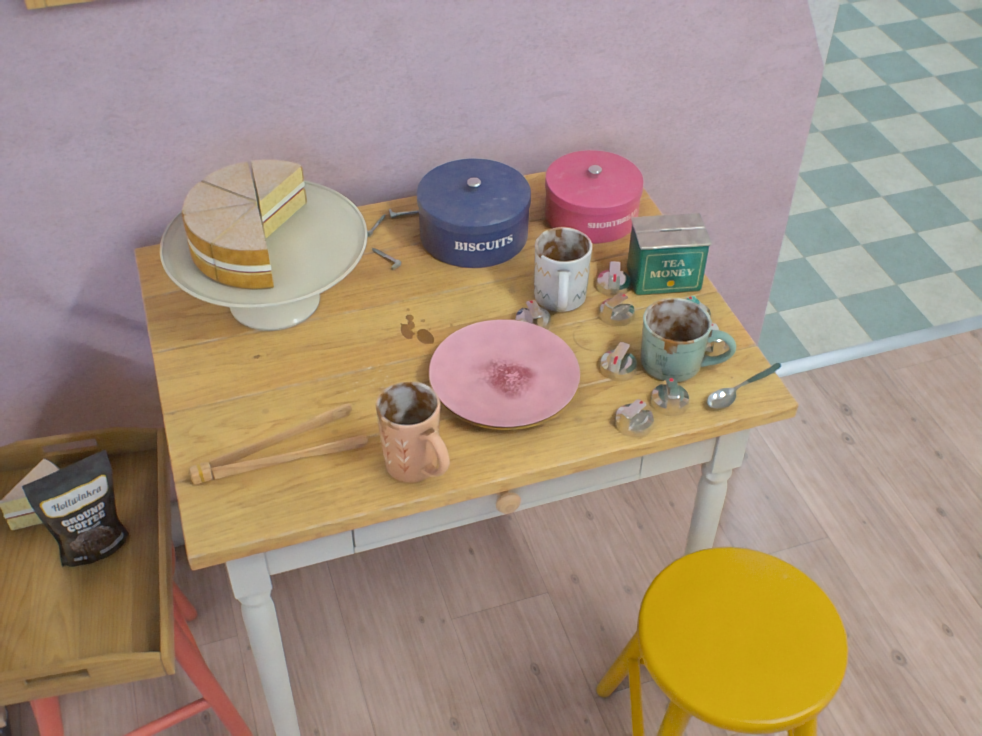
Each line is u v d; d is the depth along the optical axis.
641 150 1.945
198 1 1.522
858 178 3.137
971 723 1.987
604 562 2.220
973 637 2.109
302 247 1.557
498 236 1.663
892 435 2.464
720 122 1.959
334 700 2.006
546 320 1.598
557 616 2.132
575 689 2.026
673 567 1.670
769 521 2.295
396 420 1.409
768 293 2.310
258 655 1.581
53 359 1.848
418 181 1.839
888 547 2.253
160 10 1.514
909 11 3.820
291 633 2.101
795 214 3.018
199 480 1.393
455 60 1.709
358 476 1.411
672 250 1.602
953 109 3.391
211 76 1.601
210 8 1.534
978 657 2.080
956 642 2.101
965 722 1.988
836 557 2.234
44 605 1.603
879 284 2.820
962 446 2.443
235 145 1.688
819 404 2.527
